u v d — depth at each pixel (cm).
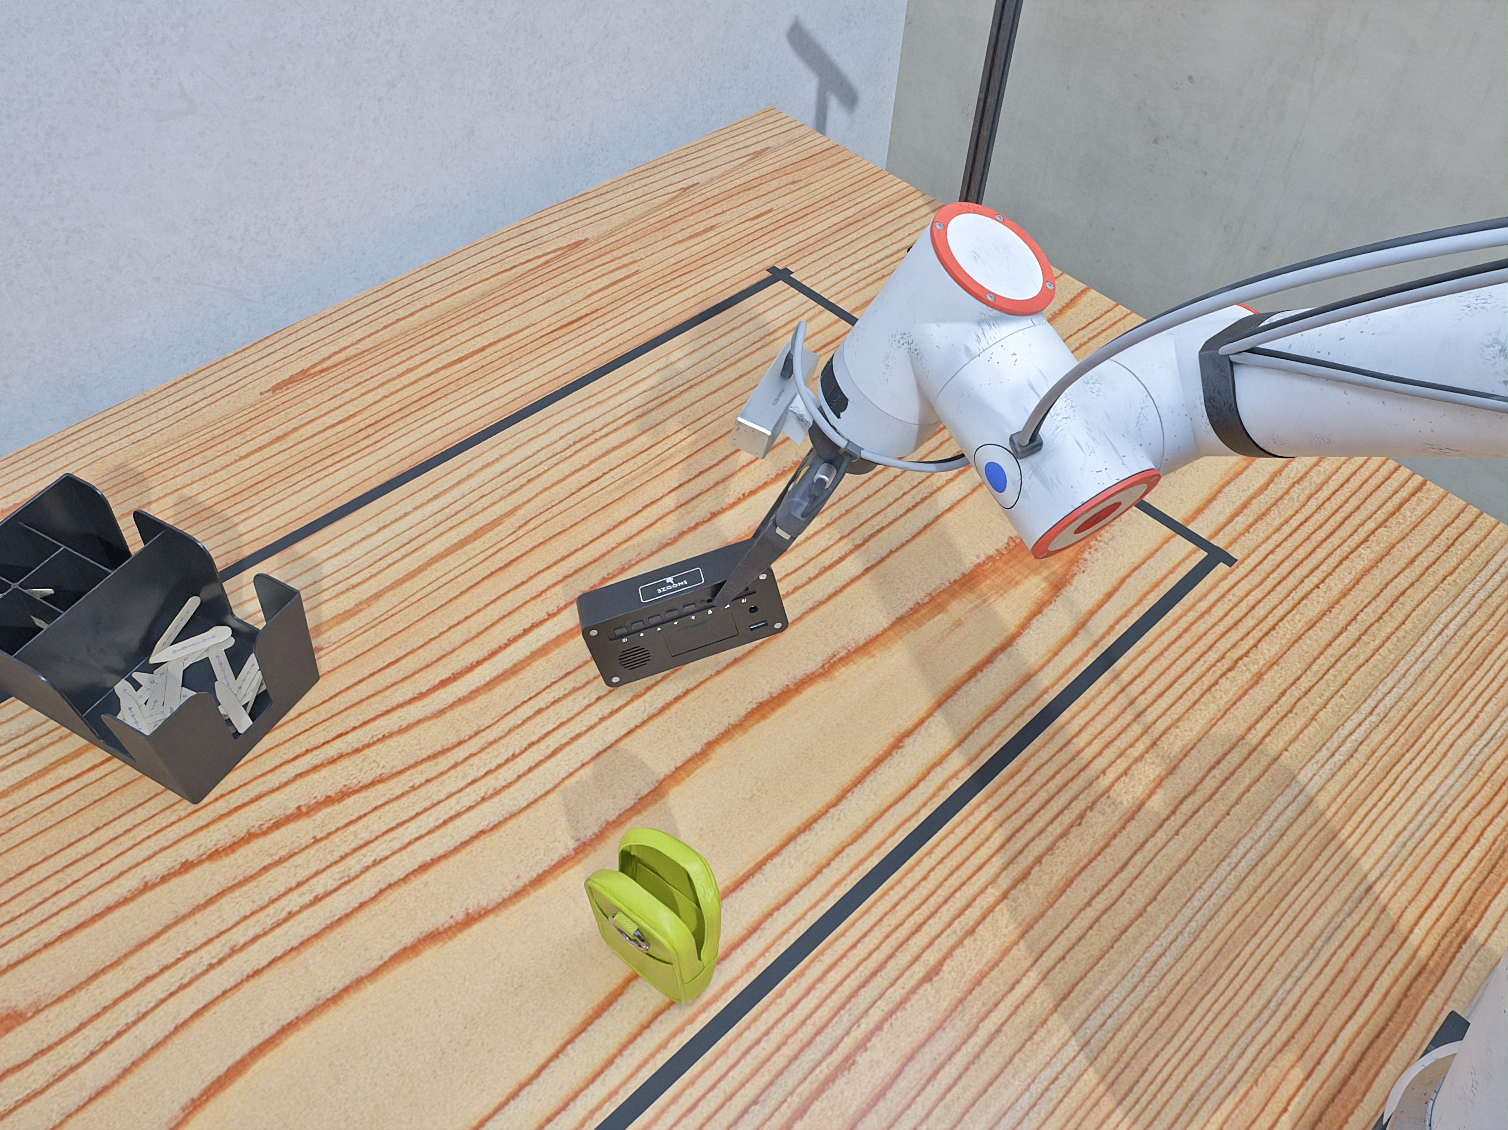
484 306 128.5
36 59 99.3
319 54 116.6
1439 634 104.6
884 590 105.3
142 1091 76.2
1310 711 98.8
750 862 88.1
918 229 141.0
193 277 120.3
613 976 82.2
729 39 155.2
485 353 123.6
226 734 88.3
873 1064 79.1
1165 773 94.4
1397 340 54.7
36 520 94.6
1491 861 90.6
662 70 149.9
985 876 88.1
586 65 140.8
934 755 94.6
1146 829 91.1
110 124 106.4
